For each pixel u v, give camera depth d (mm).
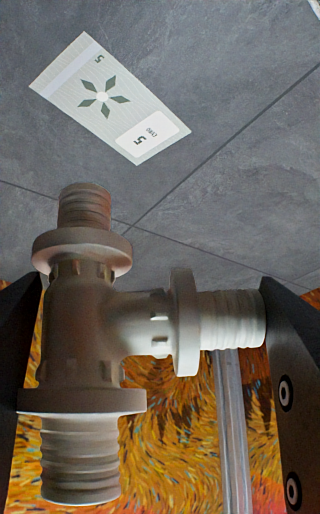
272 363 81
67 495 68
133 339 86
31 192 347
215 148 303
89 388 72
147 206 376
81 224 97
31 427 455
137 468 516
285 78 238
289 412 68
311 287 590
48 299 89
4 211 372
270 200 371
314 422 57
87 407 70
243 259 489
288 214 395
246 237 437
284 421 70
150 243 443
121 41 212
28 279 88
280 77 238
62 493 68
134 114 267
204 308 88
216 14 196
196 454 589
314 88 245
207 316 87
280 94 251
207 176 336
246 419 639
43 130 277
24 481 414
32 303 87
